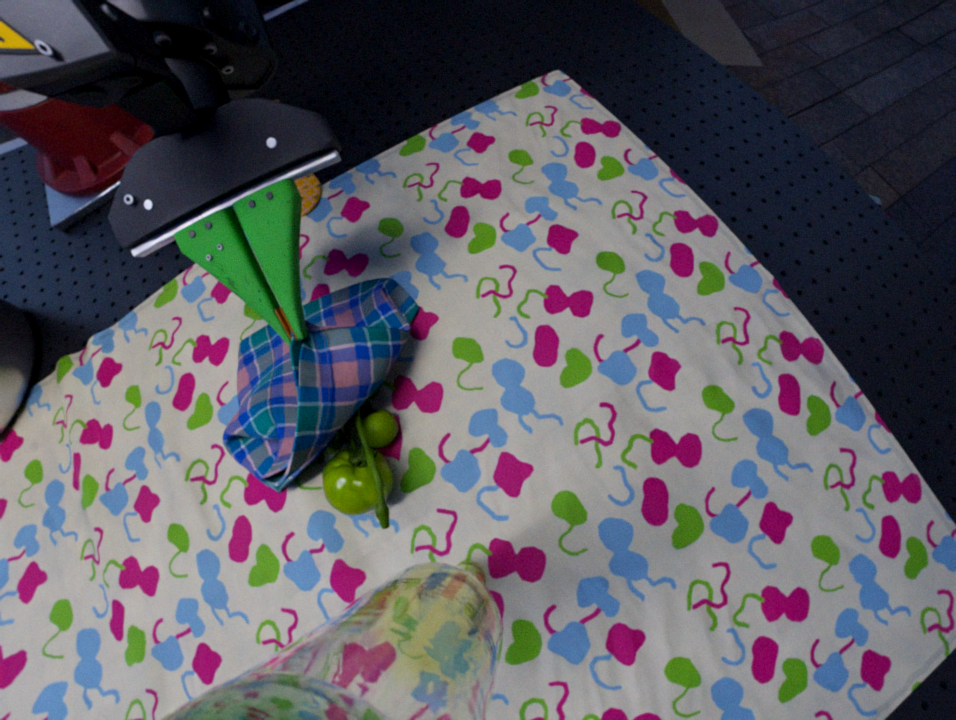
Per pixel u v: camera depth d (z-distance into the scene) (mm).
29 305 362
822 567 270
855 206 365
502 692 255
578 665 259
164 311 350
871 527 276
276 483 225
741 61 1232
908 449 293
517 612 271
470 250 355
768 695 245
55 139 351
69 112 342
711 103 408
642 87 416
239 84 217
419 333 333
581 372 320
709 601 268
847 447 295
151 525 291
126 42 115
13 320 328
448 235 360
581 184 373
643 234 356
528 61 433
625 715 247
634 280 342
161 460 302
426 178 381
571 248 353
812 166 380
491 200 370
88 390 328
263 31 190
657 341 326
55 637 264
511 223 362
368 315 325
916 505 278
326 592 276
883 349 319
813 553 273
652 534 283
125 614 263
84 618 268
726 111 404
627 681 254
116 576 272
